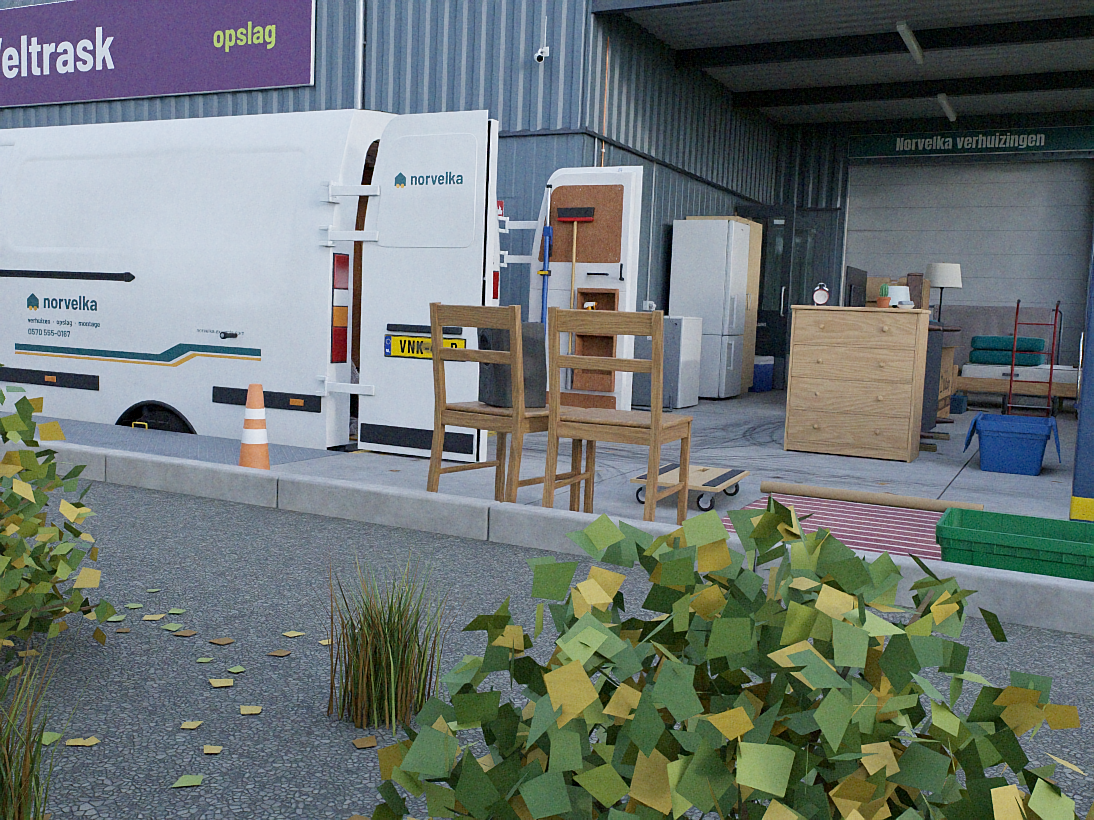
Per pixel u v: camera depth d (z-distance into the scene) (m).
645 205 10.428
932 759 1.081
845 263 14.553
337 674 2.367
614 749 1.074
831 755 1.048
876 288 10.821
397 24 9.792
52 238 7.038
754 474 5.719
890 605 1.076
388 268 5.779
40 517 2.487
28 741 1.441
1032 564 3.183
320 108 10.221
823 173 14.329
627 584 3.263
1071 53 10.330
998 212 13.622
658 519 4.332
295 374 6.147
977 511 3.586
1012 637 2.876
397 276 5.756
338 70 10.100
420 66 9.675
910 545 3.994
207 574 3.179
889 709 0.984
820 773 1.148
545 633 2.730
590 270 7.363
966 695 2.404
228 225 6.347
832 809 1.337
